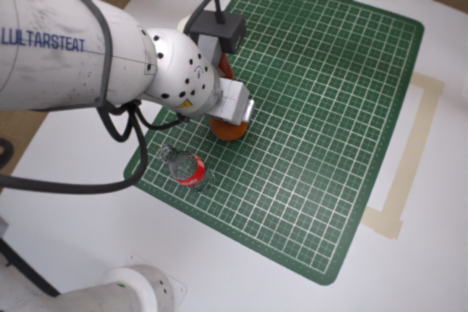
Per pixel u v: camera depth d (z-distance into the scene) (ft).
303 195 1.531
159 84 0.809
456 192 1.407
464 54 1.642
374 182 1.491
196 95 0.946
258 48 1.880
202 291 1.468
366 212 1.459
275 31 1.904
